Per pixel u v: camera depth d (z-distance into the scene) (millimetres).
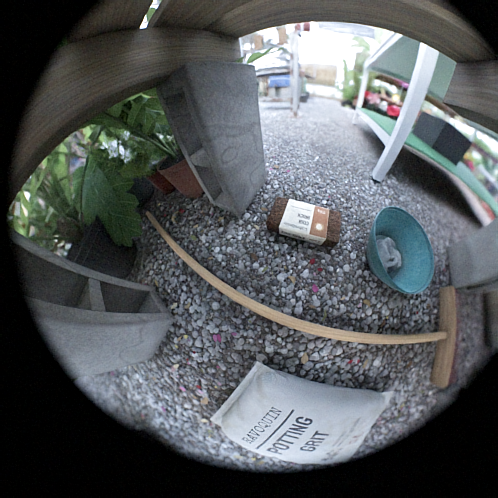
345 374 84
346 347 133
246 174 329
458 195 357
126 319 65
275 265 285
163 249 302
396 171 528
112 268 157
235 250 311
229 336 169
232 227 358
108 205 170
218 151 209
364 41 1158
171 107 152
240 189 326
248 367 121
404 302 157
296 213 324
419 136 425
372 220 343
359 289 220
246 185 348
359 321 169
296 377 96
